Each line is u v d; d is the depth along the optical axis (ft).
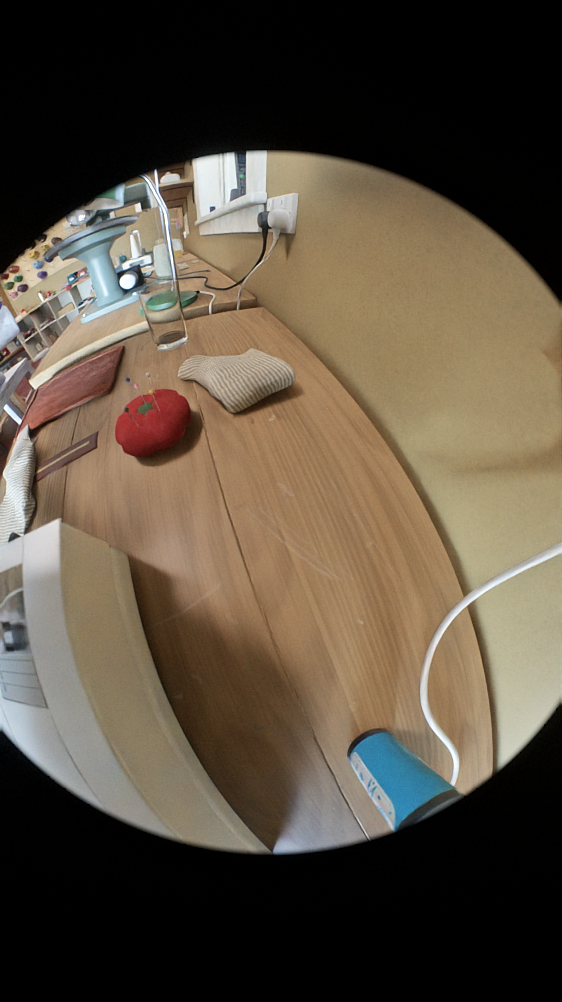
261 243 0.906
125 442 0.585
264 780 0.303
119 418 0.610
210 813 0.167
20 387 5.139
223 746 0.352
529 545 0.323
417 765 0.182
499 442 0.365
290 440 0.716
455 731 0.320
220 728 0.377
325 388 0.836
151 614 0.492
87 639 0.252
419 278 0.339
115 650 0.308
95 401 0.811
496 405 0.338
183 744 0.304
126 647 0.345
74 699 0.173
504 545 0.405
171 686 0.418
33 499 0.593
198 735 0.362
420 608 0.510
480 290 0.216
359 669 0.450
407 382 0.595
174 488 0.636
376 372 0.710
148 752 0.204
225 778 0.300
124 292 1.413
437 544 0.586
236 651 0.469
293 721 0.393
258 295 1.359
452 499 0.576
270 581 0.542
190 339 1.007
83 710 0.168
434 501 0.657
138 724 0.238
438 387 0.490
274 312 1.258
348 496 0.642
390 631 0.489
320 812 0.230
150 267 2.568
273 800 0.264
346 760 0.329
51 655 0.196
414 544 0.586
